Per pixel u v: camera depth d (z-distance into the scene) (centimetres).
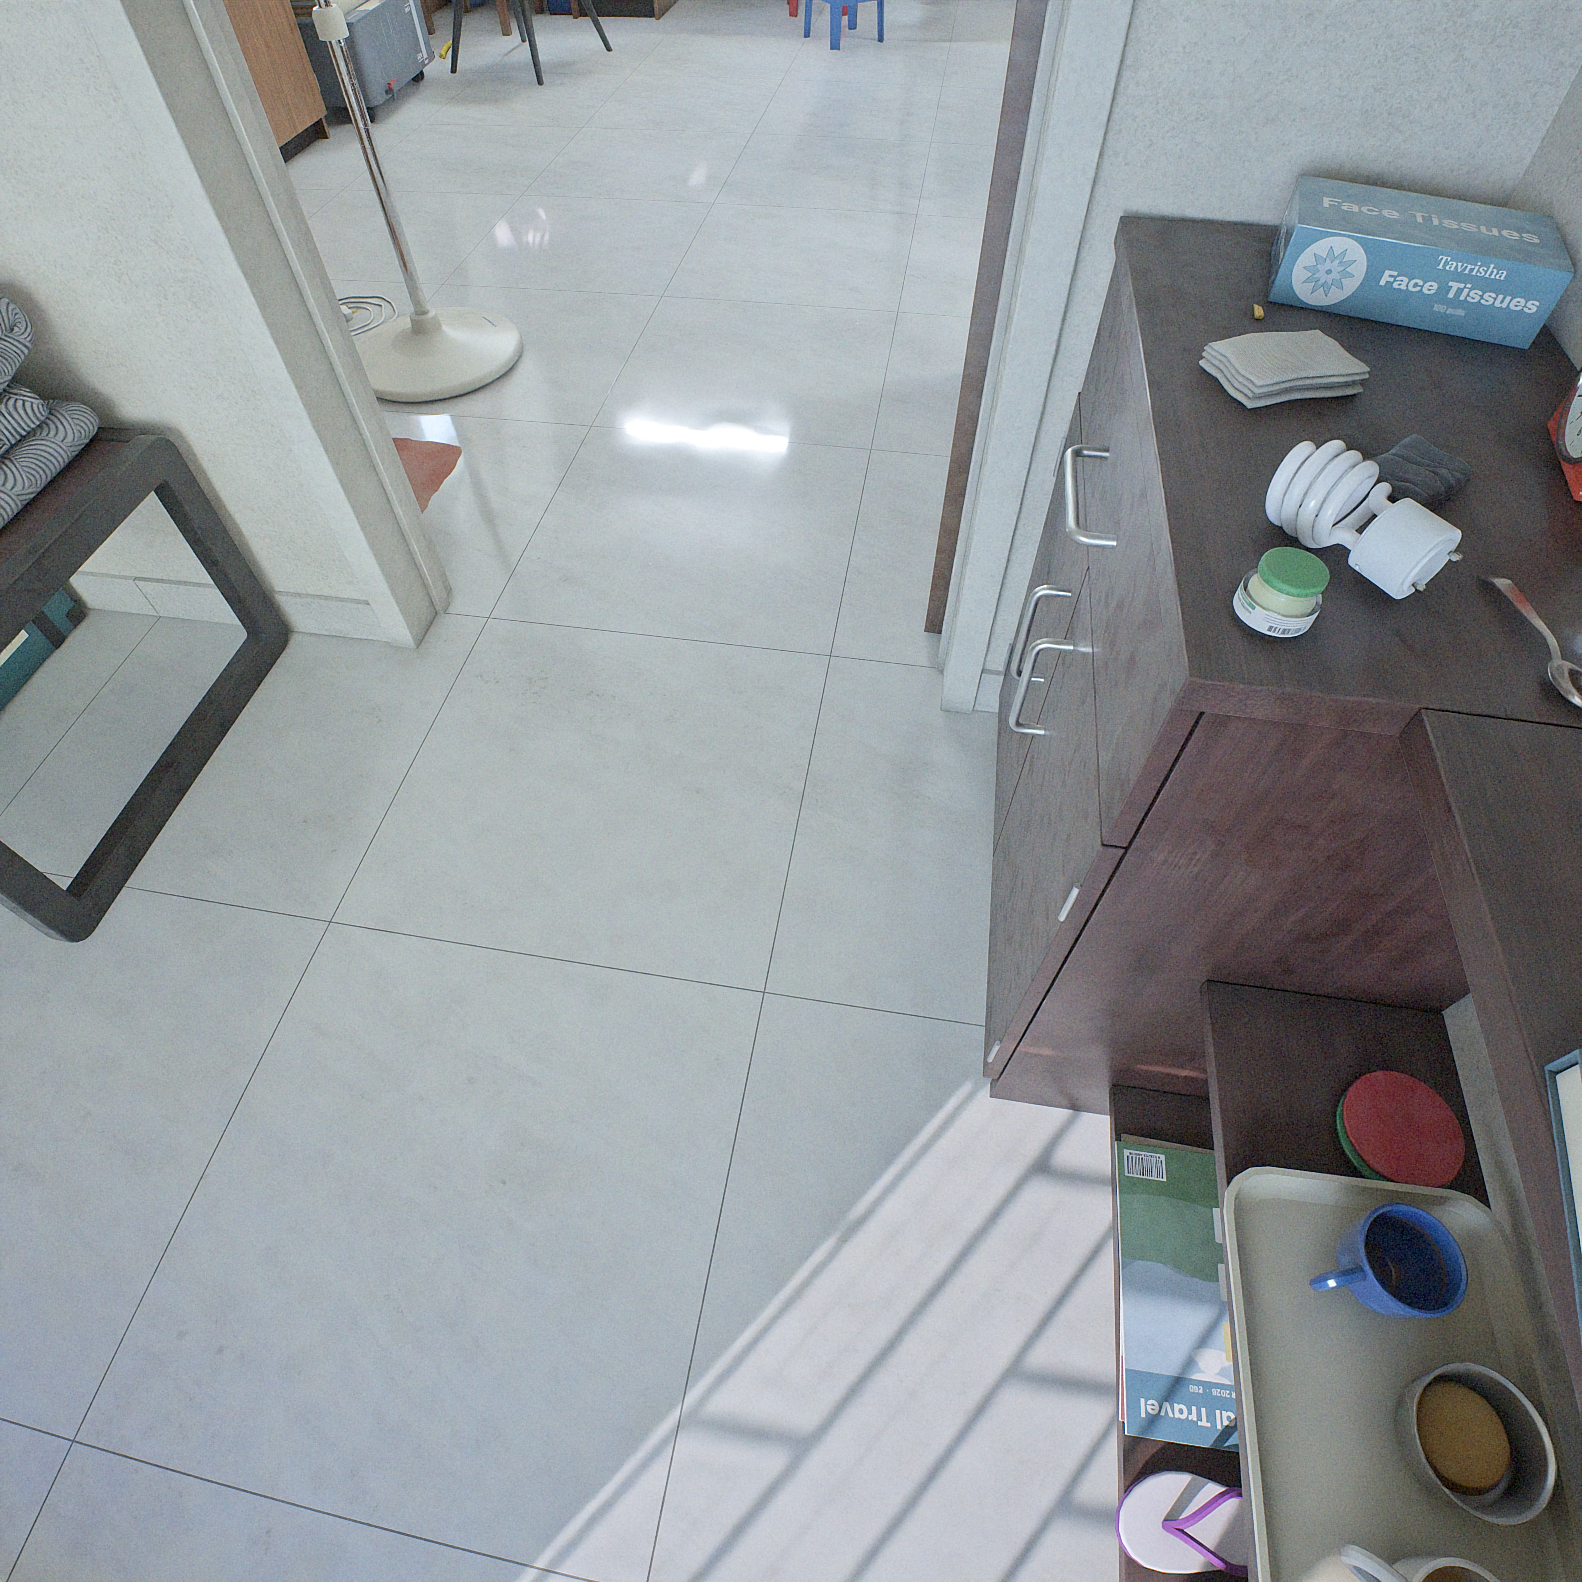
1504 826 40.7
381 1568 79.3
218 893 122.3
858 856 124.6
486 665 147.4
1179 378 63.9
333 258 241.7
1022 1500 81.9
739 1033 109.8
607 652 148.8
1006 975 93.2
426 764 135.3
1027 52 84.9
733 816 128.9
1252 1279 59.6
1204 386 63.3
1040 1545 79.9
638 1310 92.0
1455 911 40.2
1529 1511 48.8
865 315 216.1
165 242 100.5
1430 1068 68.0
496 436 187.3
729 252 238.2
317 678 146.3
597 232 247.4
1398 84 70.9
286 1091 105.9
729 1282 93.5
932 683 143.7
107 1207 98.0
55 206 98.7
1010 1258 94.4
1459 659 47.1
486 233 248.7
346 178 277.3
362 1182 99.7
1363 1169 63.0
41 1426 85.5
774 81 326.4
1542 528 53.7
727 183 267.1
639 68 339.1
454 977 114.6
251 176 99.1
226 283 101.3
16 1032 110.4
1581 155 66.7
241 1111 104.5
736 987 113.3
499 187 269.0
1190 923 66.4
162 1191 99.1
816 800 130.4
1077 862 67.3
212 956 116.6
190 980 114.6
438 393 193.8
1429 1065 68.2
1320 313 69.8
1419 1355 56.6
